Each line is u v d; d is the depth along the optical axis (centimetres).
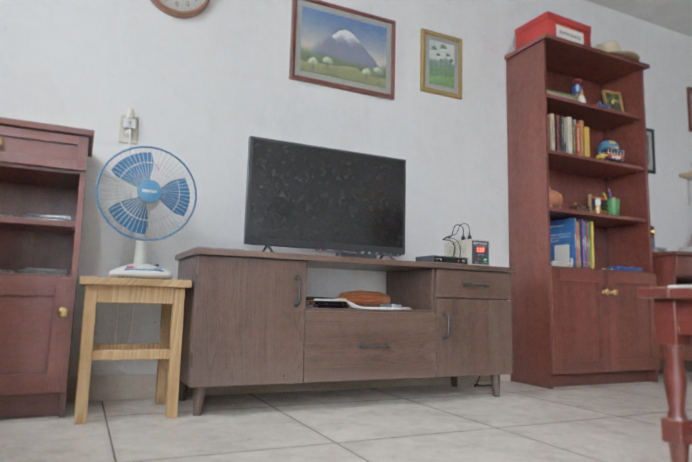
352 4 278.1
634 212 321.0
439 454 146.3
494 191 304.6
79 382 171.3
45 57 215.1
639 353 296.2
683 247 362.9
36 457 134.5
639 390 271.2
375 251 240.9
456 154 296.1
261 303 195.0
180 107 235.5
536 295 281.8
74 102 217.8
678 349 119.6
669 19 374.8
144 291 183.0
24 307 176.9
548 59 314.7
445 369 224.9
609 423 191.3
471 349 231.5
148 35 233.0
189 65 239.1
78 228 187.0
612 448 157.1
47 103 213.7
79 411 170.4
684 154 380.6
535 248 285.0
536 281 282.6
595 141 341.0
